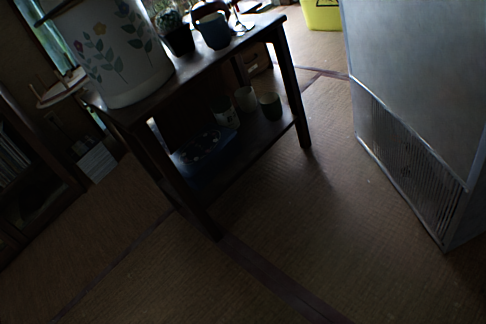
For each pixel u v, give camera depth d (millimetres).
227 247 819
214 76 996
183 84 573
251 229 838
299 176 915
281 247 765
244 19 749
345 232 730
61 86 1107
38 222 1119
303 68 1373
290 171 942
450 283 541
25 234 1091
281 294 673
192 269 805
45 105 1001
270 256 757
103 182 1265
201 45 703
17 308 897
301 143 977
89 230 1069
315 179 885
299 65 1405
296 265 714
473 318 470
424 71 439
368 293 602
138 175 1208
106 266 913
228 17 719
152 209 1033
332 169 889
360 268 650
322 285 655
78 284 894
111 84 549
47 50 1236
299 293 659
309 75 1311
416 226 666
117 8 471
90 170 1232
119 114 576
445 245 558
